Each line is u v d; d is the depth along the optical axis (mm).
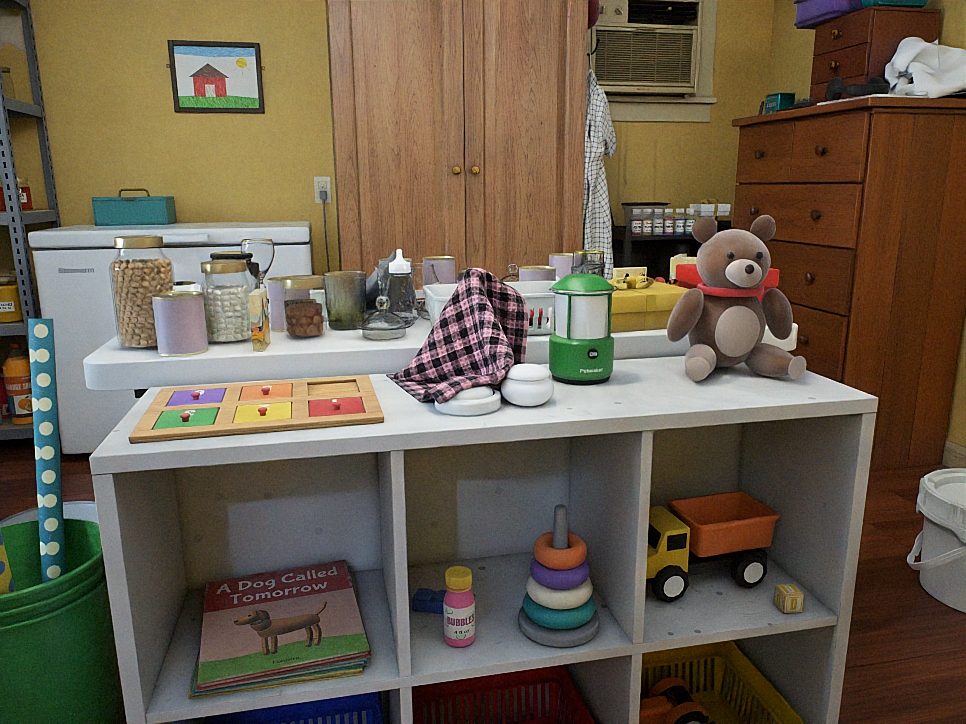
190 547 1169
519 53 2724
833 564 1105
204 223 2990
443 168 2767
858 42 2537
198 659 980
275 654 975
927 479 1824
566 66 2777
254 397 1013
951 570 1734
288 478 1177
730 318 1111
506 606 1131
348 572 1181
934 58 2366
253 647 991
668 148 3534
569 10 2727
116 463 826
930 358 2523
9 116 2913
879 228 2366
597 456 1134
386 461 982
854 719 1389
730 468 1348
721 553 1157
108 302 2595
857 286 2398
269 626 1038
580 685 1284
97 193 3060
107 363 1090
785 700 1220
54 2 2875
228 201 3174
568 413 962
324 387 1080
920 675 1511
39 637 1194
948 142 2347
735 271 1079
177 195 3126
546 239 2907
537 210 2873
